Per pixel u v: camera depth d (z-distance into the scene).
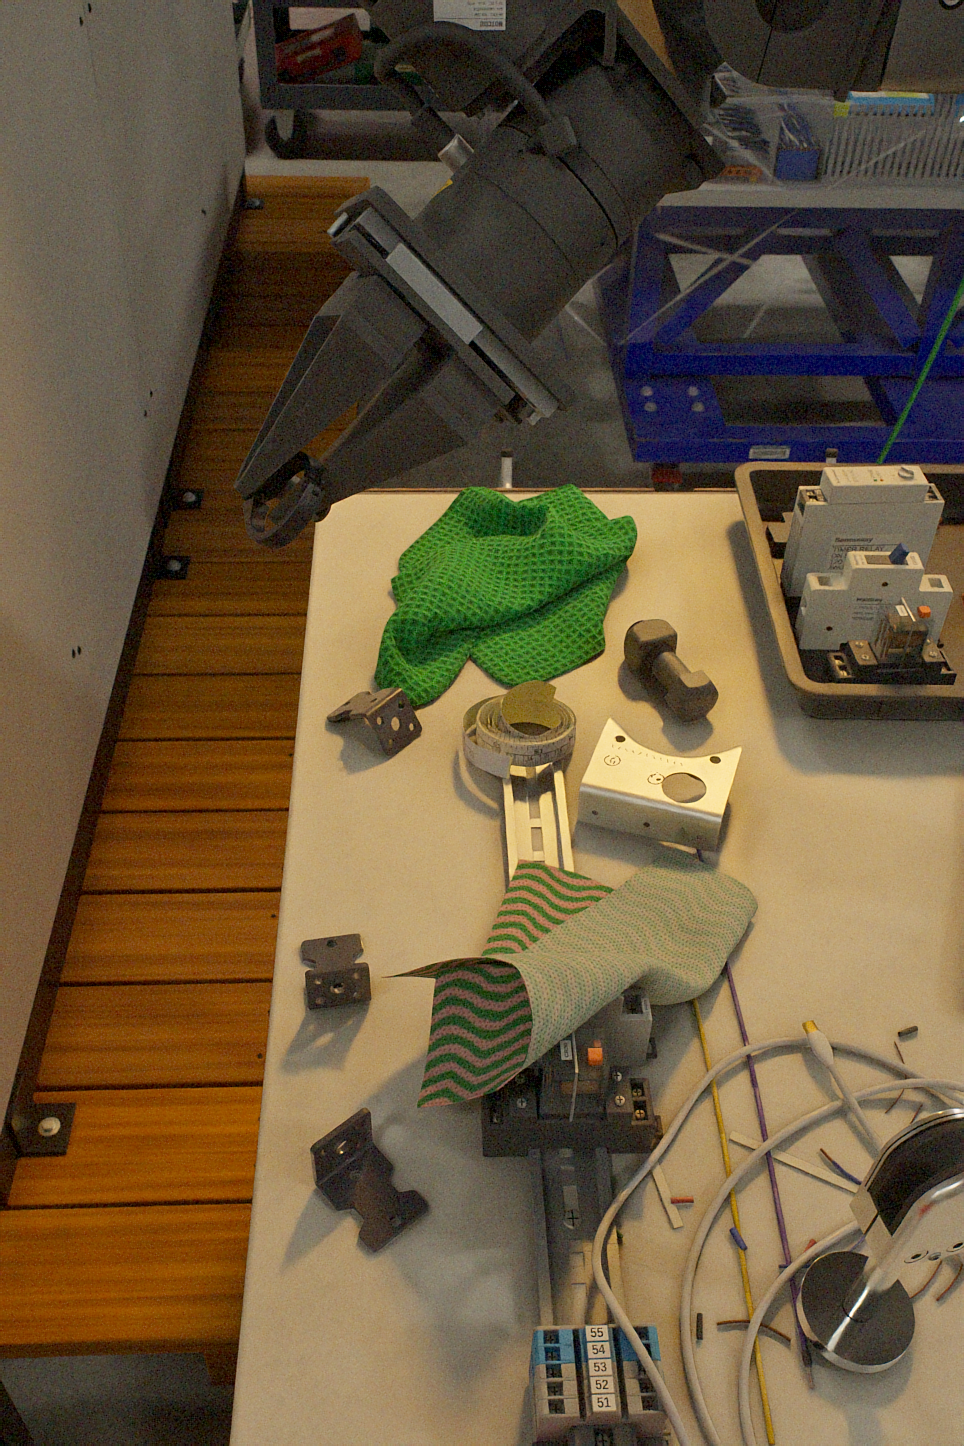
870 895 0.726
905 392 2.493
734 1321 0.551
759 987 0.679
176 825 1.777
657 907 0.710
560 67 0.478
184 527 2.285
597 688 0.846
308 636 0.877
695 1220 0.586
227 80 3.019
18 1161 1.415
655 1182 0.598
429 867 0.732
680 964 0.679
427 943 0.693
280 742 1.900
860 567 0.832
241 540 2.262
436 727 0.815
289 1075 0.633
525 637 0.878
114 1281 1.324
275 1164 0.600
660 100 0.473
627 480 2.657
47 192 1.546
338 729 0.811
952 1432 0.524
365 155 3.916
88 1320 1.296
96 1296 1.313
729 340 3.116
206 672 2.008
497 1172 0.600
